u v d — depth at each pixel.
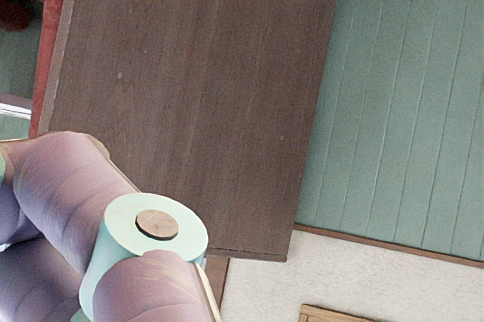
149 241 0.137
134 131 2.686
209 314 0.130
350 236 3.360
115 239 0.135
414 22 3.347
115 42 2.574
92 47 2.508
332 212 3.411
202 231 0.142
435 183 3.254
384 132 3.355
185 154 2.883
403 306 3.261
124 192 0.144
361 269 3.342
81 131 2.520
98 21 2.512
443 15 3.303
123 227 0.138
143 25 2.653
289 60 3.261
